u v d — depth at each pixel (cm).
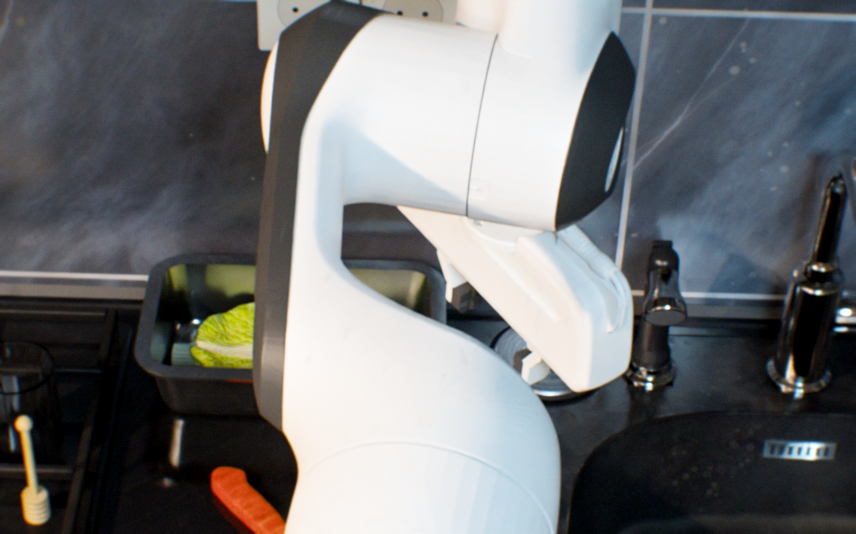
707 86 169.6
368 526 76.6
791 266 182.1
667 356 176.7
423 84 97.1
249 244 181.2
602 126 97.4
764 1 164.1
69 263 182.9
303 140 95.2
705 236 180.0
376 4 163.7
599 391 176.7
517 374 83.9
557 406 175.0
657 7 164.6
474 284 120.6
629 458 175.2
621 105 98.7
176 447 169.6
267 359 86.4
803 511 182.1
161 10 165.4
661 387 177.3
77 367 170.0
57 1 164.9
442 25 100.0
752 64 168.1
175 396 170.7
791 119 171.6
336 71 97.3
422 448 78.9
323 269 88.5
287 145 94.9
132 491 165.5
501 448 80.0
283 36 99.8
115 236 180.8
